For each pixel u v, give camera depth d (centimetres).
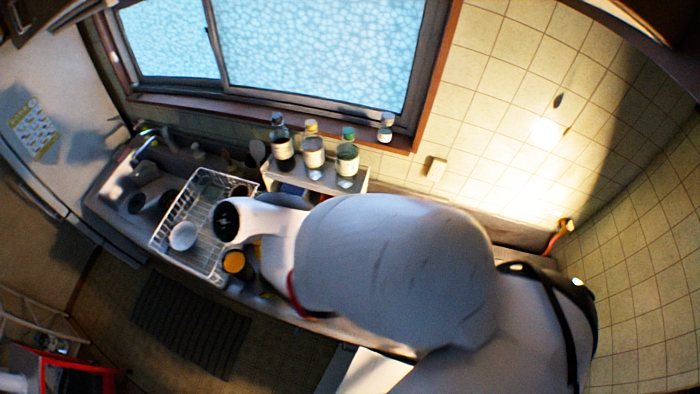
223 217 36.1
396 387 11.0
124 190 101.7
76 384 53.8
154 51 76.7
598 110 43.9
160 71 85.7
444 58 50.4
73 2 16.7
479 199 84.2
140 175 105.2
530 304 12.0
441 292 10.8
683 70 7.6
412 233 12.3
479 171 74.2
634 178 51.8
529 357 8.8
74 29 50.0
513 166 68.2
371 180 90.8
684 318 20.8
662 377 19.3
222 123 88.5
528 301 12.3
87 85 70.2
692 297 20.5
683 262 26.7
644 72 30.2
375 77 67.2
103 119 86.9
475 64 49.2
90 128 79.8
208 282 68.9
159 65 82.9
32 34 19.9
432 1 45.3
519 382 7.8
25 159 43.9
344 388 55.0
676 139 33.7
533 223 85.5
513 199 78.9
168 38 70.9
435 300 10.7
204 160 101.7
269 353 121.3
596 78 38.6
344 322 68.4
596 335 10.3
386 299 11.5
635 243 46.9
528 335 10.1
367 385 55.9
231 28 62.3
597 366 43.7
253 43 65.9
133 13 61.0
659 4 6.4
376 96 72.3
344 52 63.2
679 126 31.7
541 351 9.0
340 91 74.0
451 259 11.3
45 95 47.8
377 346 64.6
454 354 11.0
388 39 57.2
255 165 94.3
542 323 10.6
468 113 59.9
